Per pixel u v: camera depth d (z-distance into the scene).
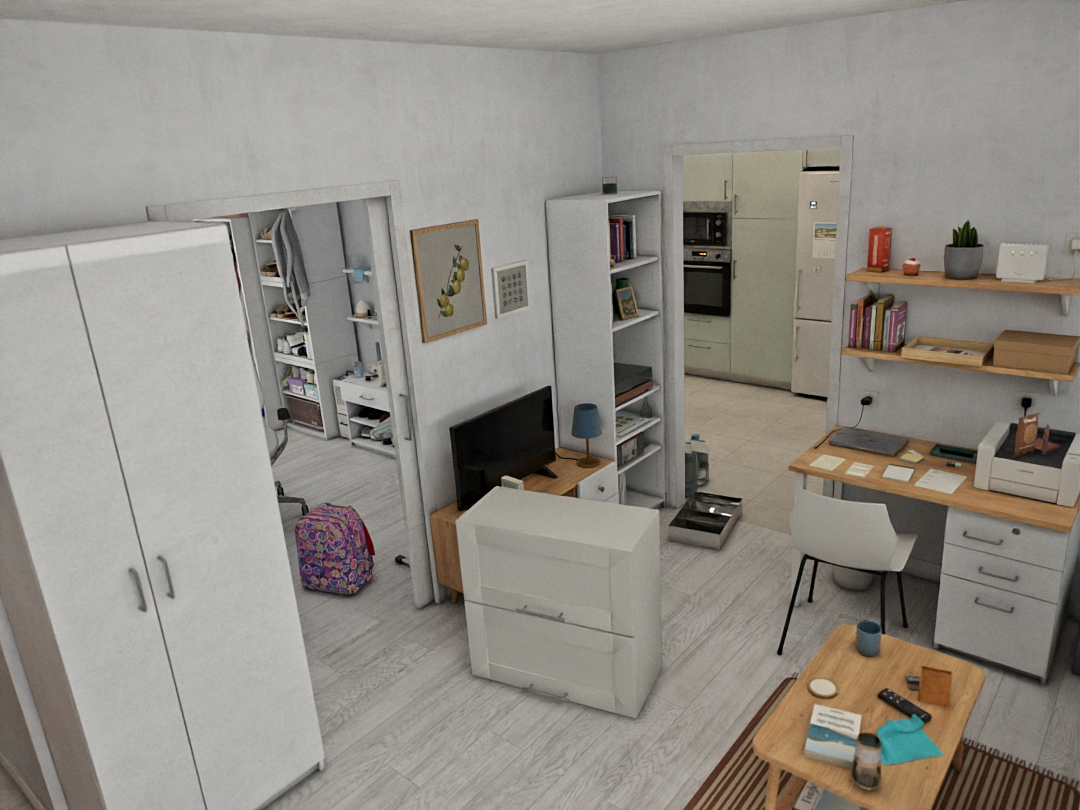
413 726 3.185
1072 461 3.006
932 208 3.481
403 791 2.867
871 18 3.427
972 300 3.481
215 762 2.606
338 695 3.395
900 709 2.496
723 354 7.106
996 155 3.271
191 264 2.290
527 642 3.273
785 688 3.249
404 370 3.654
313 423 6.491
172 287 2.257
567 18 2.957
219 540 2.493
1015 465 3.135
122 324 2.168
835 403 4.010
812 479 5.136
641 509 3.217
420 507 3.868
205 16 2.422
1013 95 3.177
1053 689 3.155
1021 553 3.081
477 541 3.213
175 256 2.251
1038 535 3.023
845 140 3.626
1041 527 3.009
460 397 3.920
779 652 3.459
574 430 4.235
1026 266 3.194
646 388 4.515
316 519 4.081
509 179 3.951
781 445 5.708
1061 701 3.089
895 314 3.538
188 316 2.306
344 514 4.127
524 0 2.511
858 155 3.617
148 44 2.558
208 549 2.469
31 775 2.811
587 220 4.028
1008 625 3.191
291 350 6.443
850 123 3.601
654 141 4.265
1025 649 3.174
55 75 2.371
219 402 2.422
